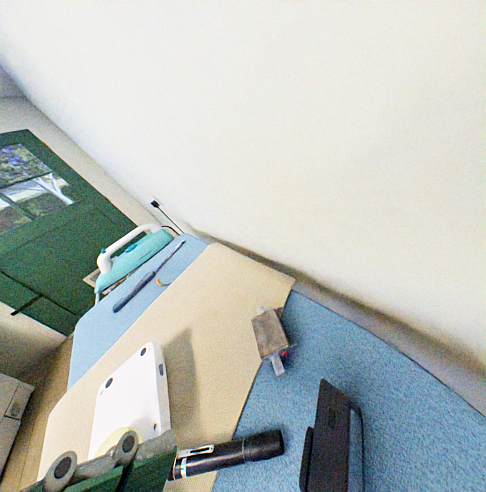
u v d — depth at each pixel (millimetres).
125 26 183
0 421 775
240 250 537
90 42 246
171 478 165
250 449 164
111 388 226
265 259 443
